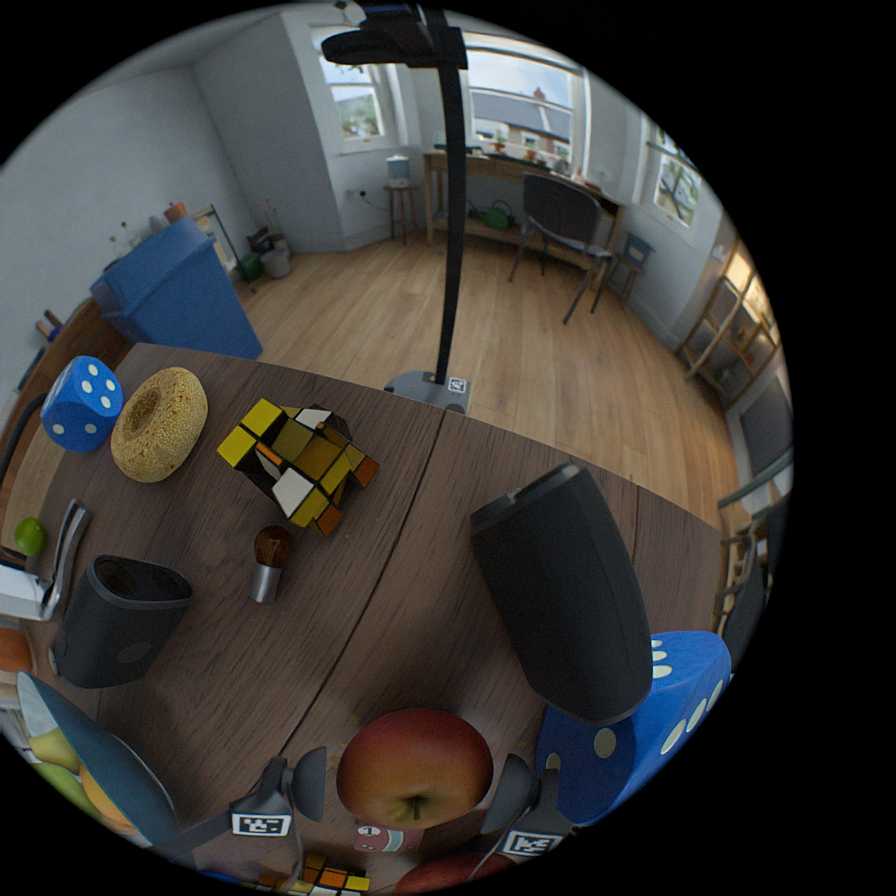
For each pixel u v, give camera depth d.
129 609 0.084
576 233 0.668
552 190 0.585
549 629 0.058
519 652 0.081
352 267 1.689
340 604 0.129
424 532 0.139
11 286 0.389
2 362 0.521
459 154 0.246
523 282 1.336
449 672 0.100
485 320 1.204
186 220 0.641
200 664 0.120
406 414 0.175
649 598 0.077
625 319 1.060
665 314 0.770
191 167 0.997
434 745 0.051
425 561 0.131
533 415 0.918
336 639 0.120
